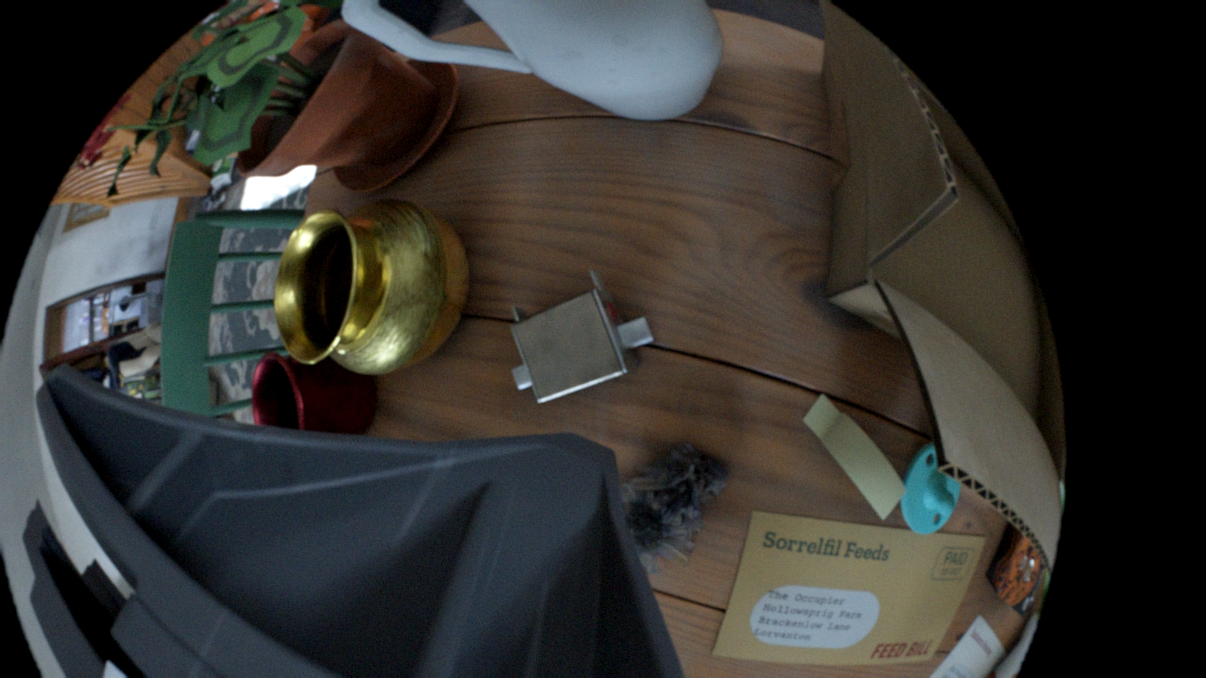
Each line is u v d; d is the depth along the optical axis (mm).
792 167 141
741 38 108
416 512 59
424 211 196
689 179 173
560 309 200
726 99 141
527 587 56
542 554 62
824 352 166
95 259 1384
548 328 205
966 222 69
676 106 139
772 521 201
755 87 127
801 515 192
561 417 247
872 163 64
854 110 64
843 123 84
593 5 62
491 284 245
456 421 283
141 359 1931
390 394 307
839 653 187
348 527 52
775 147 141
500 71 193
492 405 267
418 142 234
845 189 107
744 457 202
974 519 118
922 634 146
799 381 178
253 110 70
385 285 189
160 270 2354
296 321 210
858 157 79
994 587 87
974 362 59
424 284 195
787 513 196
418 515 59
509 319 249
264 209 357
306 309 216
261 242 1561
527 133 204
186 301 321
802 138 128
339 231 194
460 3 755
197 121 64
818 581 190
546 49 97
